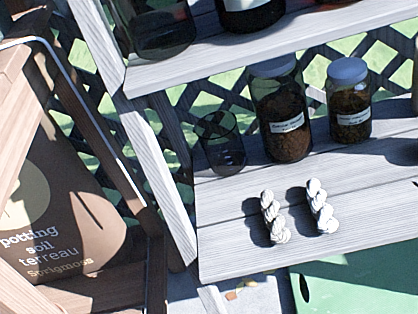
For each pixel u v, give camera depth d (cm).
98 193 96.9
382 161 81.8
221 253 76.7
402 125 87.3
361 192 77.9
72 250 102.0
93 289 105.9
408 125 86.8
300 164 87.3
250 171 90.9
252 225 79.3
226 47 58.4
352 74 77.0
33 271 107.2
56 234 97.2
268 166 90.3
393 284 104.8
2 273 48.1
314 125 94.9
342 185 80.3
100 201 97.2
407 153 81.5
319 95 97.6
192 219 126.9
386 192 76.3
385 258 110.4
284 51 55.7
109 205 101.5
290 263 72.5
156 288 103.5
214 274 73.9
